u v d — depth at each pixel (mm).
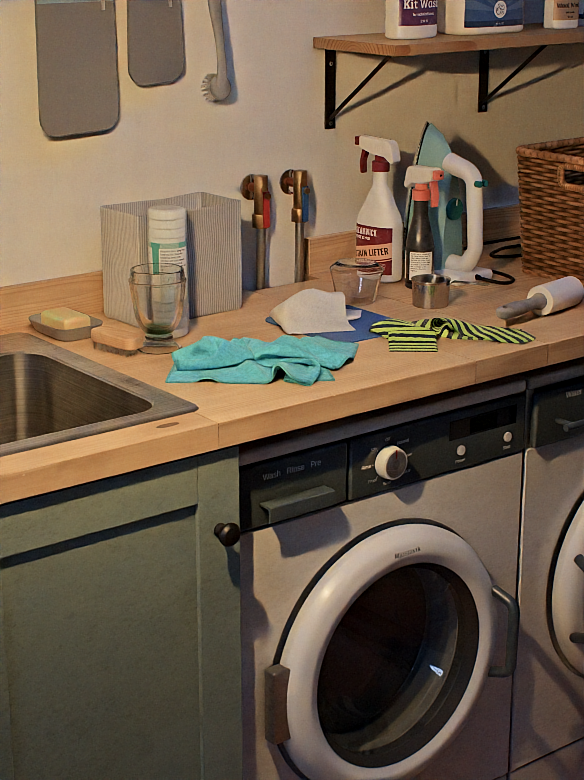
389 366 2338
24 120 2496
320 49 2835
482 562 2557
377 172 2824
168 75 2598
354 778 2416
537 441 2548
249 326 2564
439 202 2844
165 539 2095
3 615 1952
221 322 2589
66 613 2022
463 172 2803
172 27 2581
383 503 2379
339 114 2899
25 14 2453
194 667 2182
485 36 2820
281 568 2278
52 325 2502
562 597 2666
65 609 2020
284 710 2309
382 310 2665
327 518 2313
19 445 1988
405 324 2519
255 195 2778
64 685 2048
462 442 2452
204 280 2603
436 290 2660
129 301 2555
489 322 2587
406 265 2805
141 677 2127
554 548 2666
